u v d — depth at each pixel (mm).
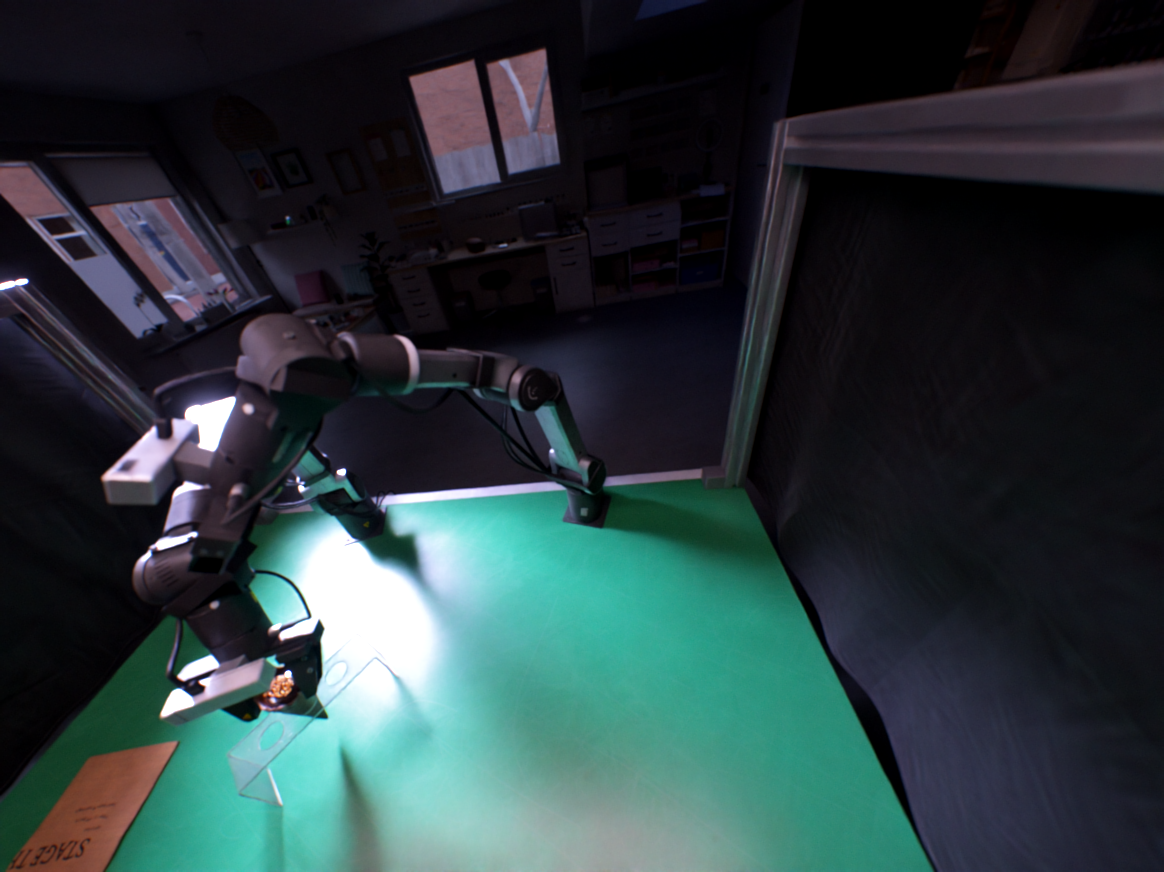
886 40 3180
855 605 456
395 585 736
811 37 4368
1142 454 210
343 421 3069
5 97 2768
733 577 630
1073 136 185
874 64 3271
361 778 504
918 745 395
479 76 3479
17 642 594
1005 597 295
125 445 757
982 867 320
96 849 491
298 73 3482
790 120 407
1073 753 249
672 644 565
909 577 371
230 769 539
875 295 378
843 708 474
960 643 340
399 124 3668
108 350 3162
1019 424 258
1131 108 159
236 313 4152
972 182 281
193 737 582
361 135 3737
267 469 314
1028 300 244
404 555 792
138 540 761
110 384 699
